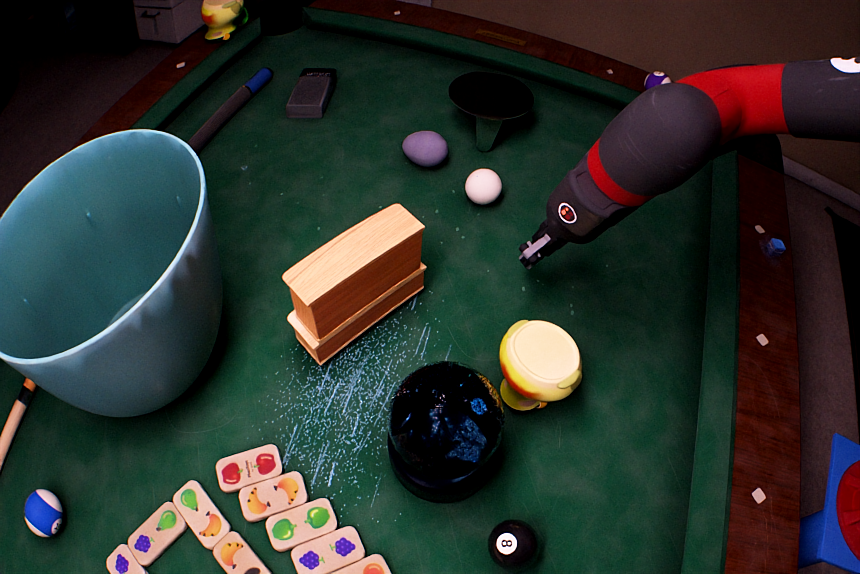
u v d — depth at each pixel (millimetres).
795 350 803
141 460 485
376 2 962
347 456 577
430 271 725
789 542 645
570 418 685
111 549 426
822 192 2569
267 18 916
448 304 709
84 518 425
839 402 1898
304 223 700
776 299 844
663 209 927
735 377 740
